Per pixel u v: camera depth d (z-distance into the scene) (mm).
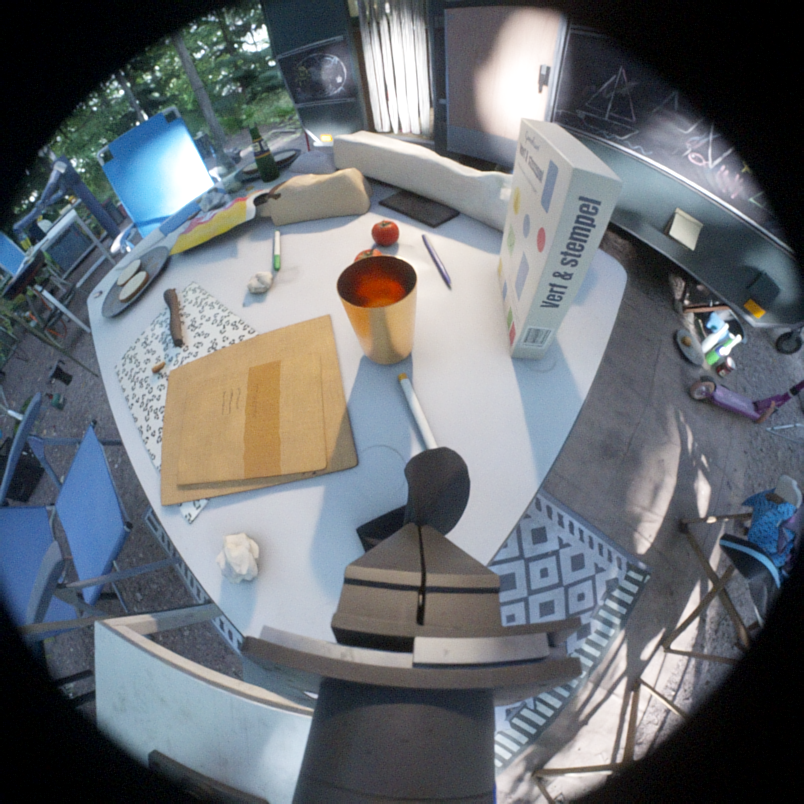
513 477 296
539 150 177
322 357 373
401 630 71
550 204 184
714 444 848
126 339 471
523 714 577
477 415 328
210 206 630
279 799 136
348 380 362
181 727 174
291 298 434
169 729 170
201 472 320
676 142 515
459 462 203
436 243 456
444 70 837
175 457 337
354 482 312
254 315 430
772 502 351
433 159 423
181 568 900
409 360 365
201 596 851
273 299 439
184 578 883
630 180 794
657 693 443
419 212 488
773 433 734
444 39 667
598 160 141
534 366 345
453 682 55
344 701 57
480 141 1086
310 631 249
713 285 805
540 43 492
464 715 51
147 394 394
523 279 283
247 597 266
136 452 355
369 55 933
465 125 1048
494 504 287
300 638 70
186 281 510
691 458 852
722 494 750
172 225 673
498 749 520
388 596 84
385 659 66
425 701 54
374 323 276
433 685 55
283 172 703
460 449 315
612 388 1031
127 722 166
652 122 523
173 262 563
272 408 345
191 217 659
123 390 408
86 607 407
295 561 282
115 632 232
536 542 846
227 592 269
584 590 745
